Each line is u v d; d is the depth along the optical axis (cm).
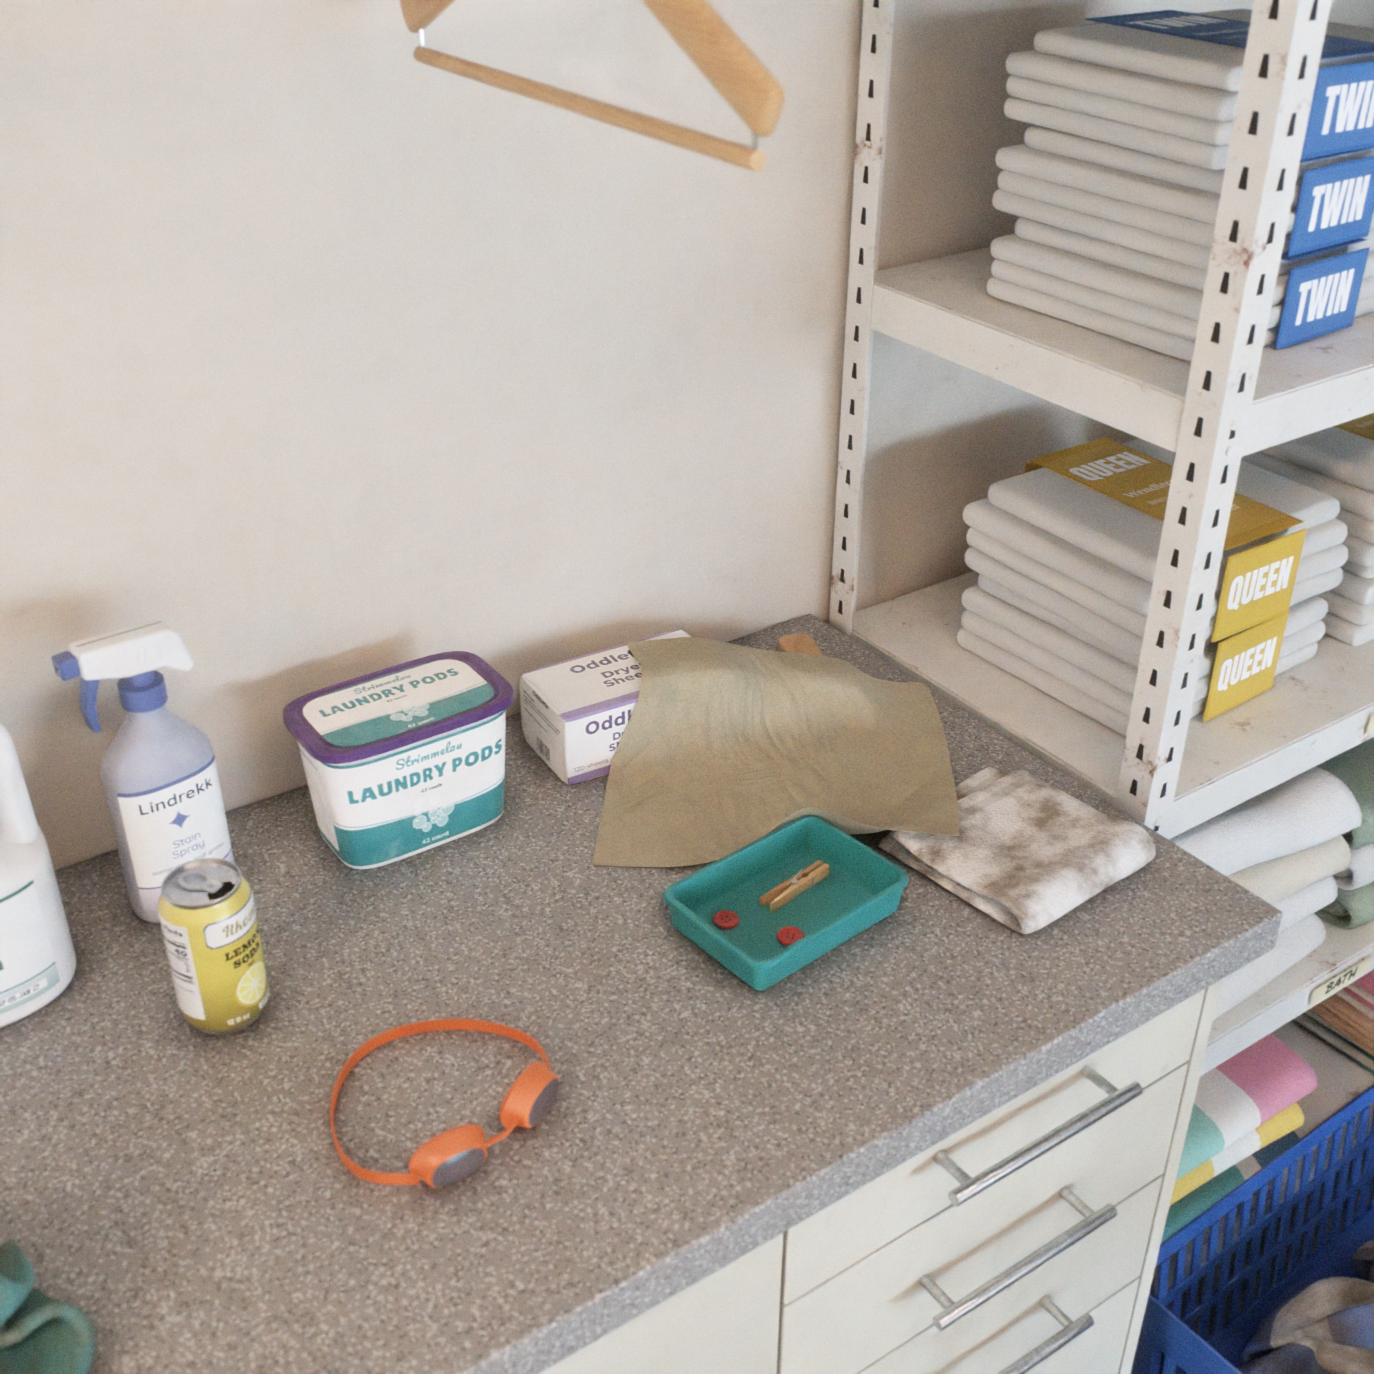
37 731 125.5
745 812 138.4
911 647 166.1
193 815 122.3
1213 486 123.9
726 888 127.9
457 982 119.5
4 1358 90.2
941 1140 111.0
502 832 136.0
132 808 119.1
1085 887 126.5
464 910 126.9
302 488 129.7
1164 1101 138.9
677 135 87.7
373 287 125.6
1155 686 134.3
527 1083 106.3
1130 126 128.7
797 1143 105.8
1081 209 134.0
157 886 123.1
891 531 172.9
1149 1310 172.9
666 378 146.2
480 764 132.6
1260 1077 189.9
